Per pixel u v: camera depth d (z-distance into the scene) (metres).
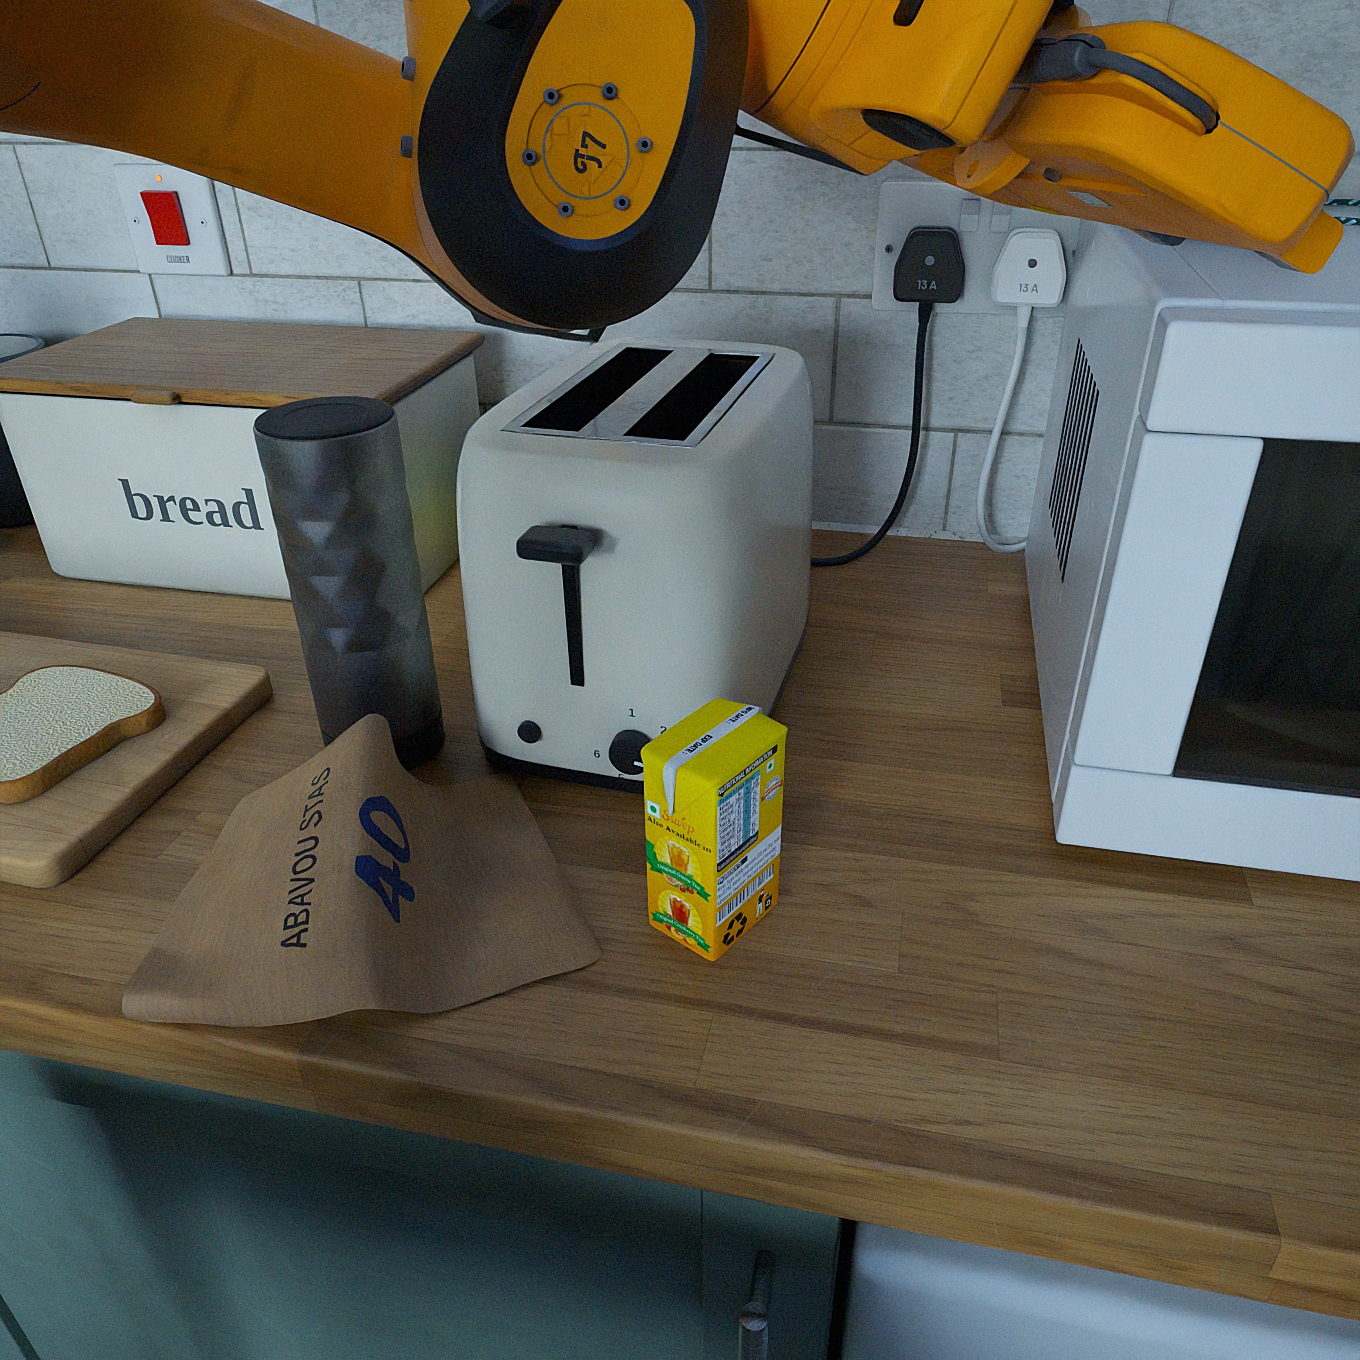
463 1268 0.560
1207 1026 0.455
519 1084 0.434
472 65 0.292
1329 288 0.441
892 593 0.808
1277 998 0.468
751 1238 0.476
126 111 0.362
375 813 0.512
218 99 0.374
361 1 0.788
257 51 0.374
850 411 0.863
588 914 0.518
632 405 0.579
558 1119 0.429
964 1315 0.441
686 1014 0.464
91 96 0.351
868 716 0.664
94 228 0.926
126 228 0.920
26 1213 0.641
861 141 0.343
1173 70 0.280
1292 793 0.493
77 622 0.784
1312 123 0.295
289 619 0.784
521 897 0.517
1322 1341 0.413
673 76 0.296
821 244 0.804
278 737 0.652
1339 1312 0.385
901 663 0.719
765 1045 0.449
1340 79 0.685
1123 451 0.468
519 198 0.301
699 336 0.859
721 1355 0.532
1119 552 0.455
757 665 0.592
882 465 0.880
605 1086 0.433
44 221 0.933
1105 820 0.522
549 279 0.315
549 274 0.314
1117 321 0.519
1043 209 0.438
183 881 0.541
